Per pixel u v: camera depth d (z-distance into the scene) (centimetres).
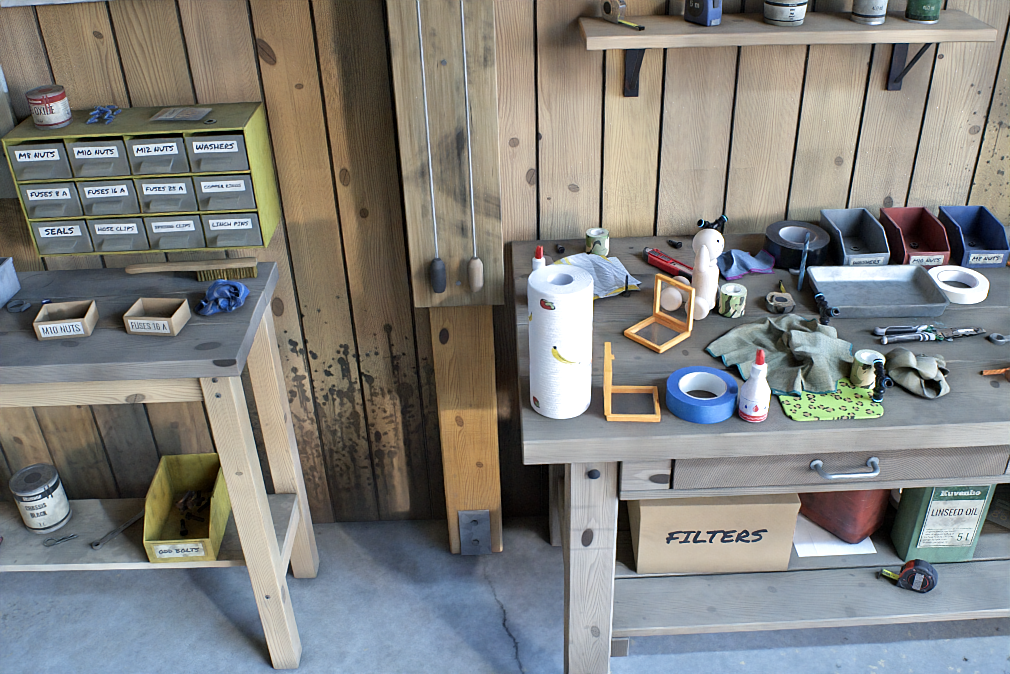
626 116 200.3
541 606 233.0
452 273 201.3
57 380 169.7
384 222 212.4
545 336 148.8
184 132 182.8
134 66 191.7
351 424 242.7
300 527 233.4
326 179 206.5
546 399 155.3
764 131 202.6
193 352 170.2
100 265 216.3
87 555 209.9
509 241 215.6
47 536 215.4
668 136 202.9
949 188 210.8
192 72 192.8
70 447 244.7
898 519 207.0
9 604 236.9
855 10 179.8
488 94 180.5
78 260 215.4
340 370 233.7
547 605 233.2
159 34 188.4
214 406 177.2
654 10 188.5
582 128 201.6
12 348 173.2
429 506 258.3
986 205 213.4
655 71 195.2
